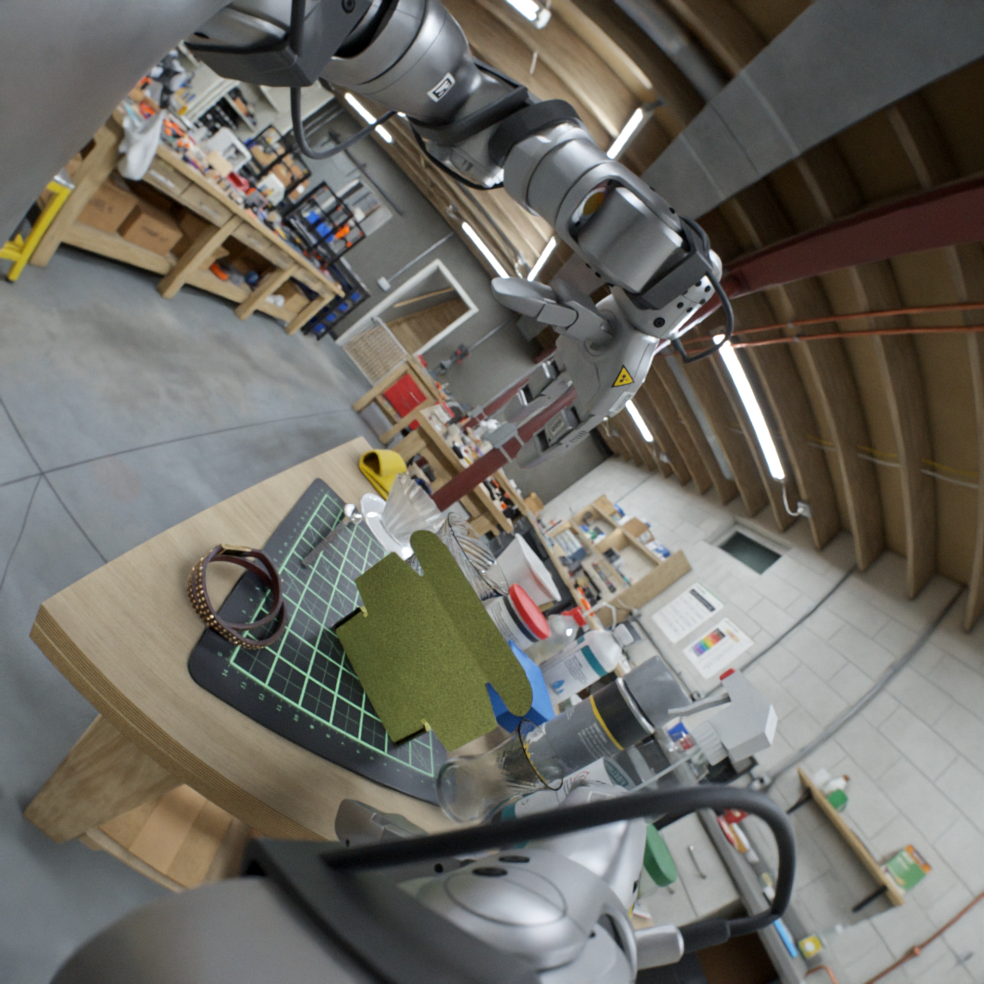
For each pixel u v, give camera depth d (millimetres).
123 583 141
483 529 1758
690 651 2410
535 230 3241
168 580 169
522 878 60
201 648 161
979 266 516
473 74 144
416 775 231
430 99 138
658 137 1387
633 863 87
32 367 722
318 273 2796
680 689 292
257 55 66
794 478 2451
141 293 1486
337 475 467
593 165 159
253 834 456
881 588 1642
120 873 341
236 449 1642
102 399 986
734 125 769
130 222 1174
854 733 1227
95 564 716
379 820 121
